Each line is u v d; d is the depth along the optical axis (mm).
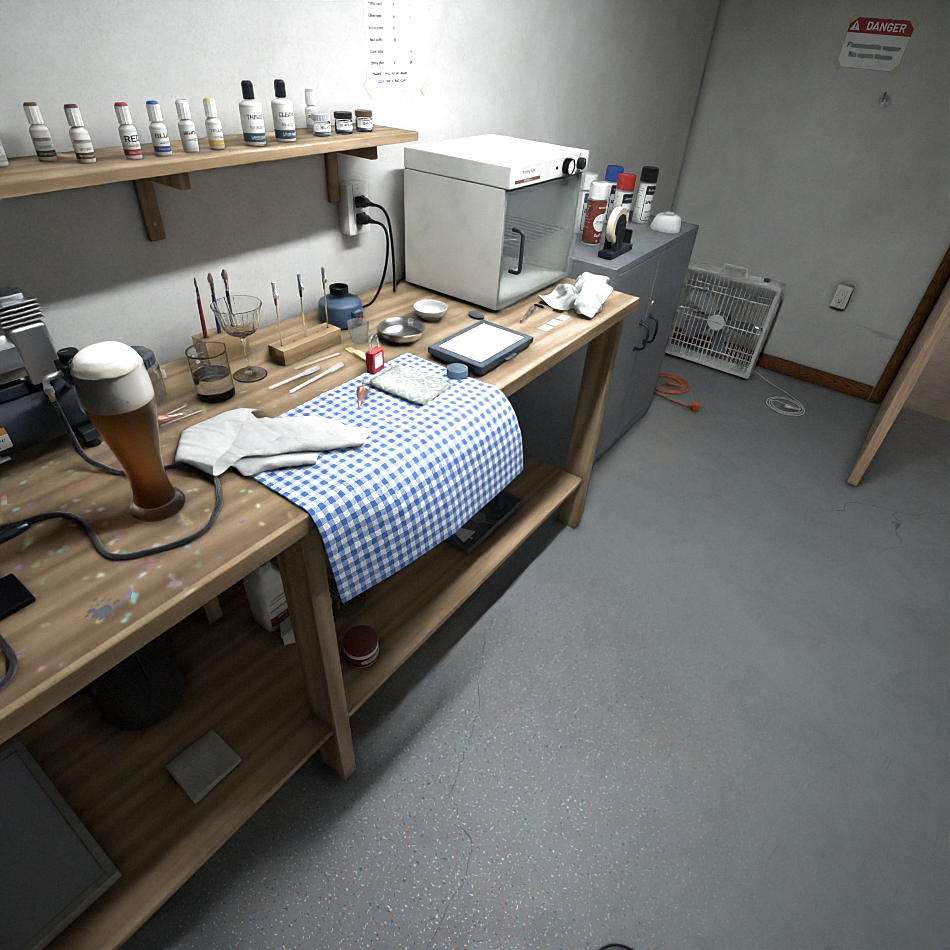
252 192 1224
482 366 1219
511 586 1962
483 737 1538
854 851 1360
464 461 1080
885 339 2981
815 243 2968
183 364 1210
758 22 2687
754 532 2246
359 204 1402
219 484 899
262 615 1443
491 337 1334
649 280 2150
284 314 1419
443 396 1151
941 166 2546
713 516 2309
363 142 1185
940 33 2355
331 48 1236
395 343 1341
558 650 1769
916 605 1989
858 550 2196
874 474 2601
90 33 897
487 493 1160
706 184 3139
